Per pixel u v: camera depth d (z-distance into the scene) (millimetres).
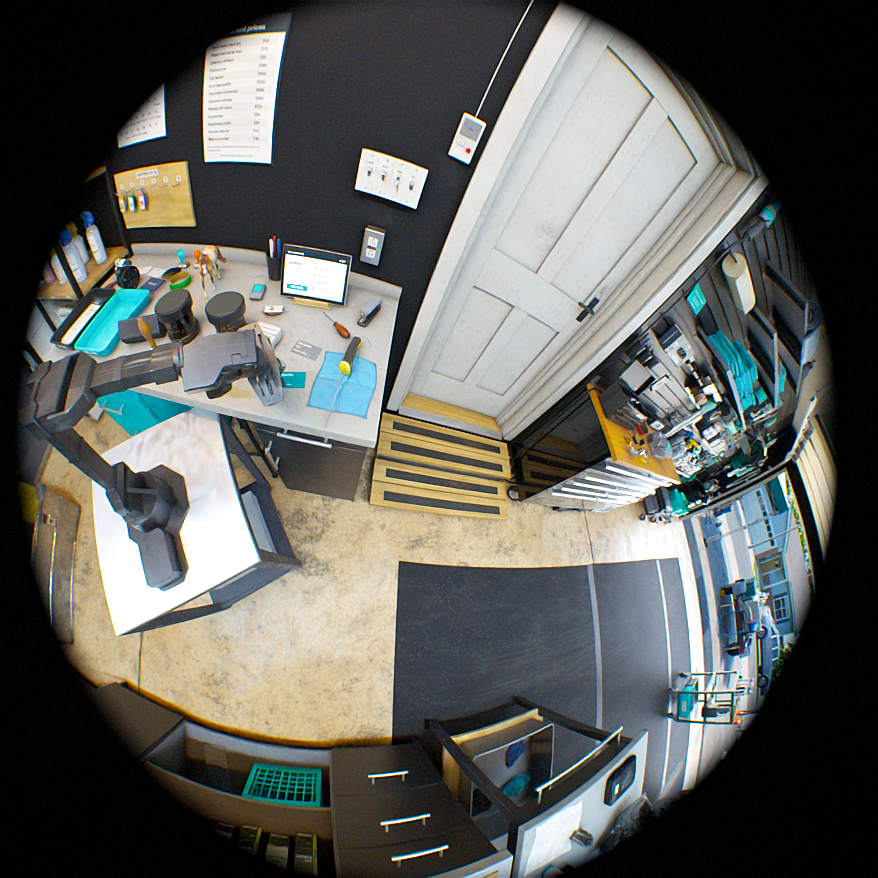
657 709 1265
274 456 837
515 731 795
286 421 531
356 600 1131
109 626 468
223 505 478
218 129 315
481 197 582
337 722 799
